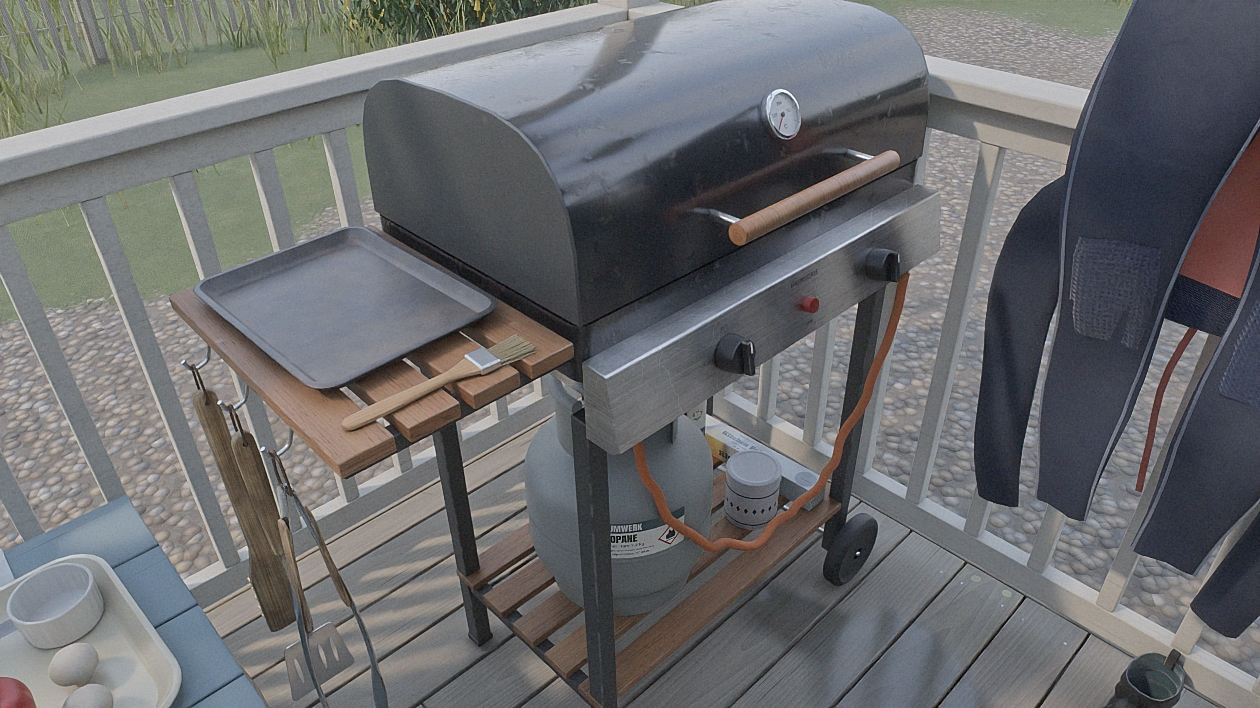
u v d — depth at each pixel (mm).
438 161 937
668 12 1191
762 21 1121
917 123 1193
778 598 1640
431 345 866
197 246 1278
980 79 1224
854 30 1122
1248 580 1120
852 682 1485
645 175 864
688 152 900
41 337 1173
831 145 1061
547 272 865
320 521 1647
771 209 925
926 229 1235
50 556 1054
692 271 962
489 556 1496
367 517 1844
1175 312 1057
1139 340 1049
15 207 1088
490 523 1822
